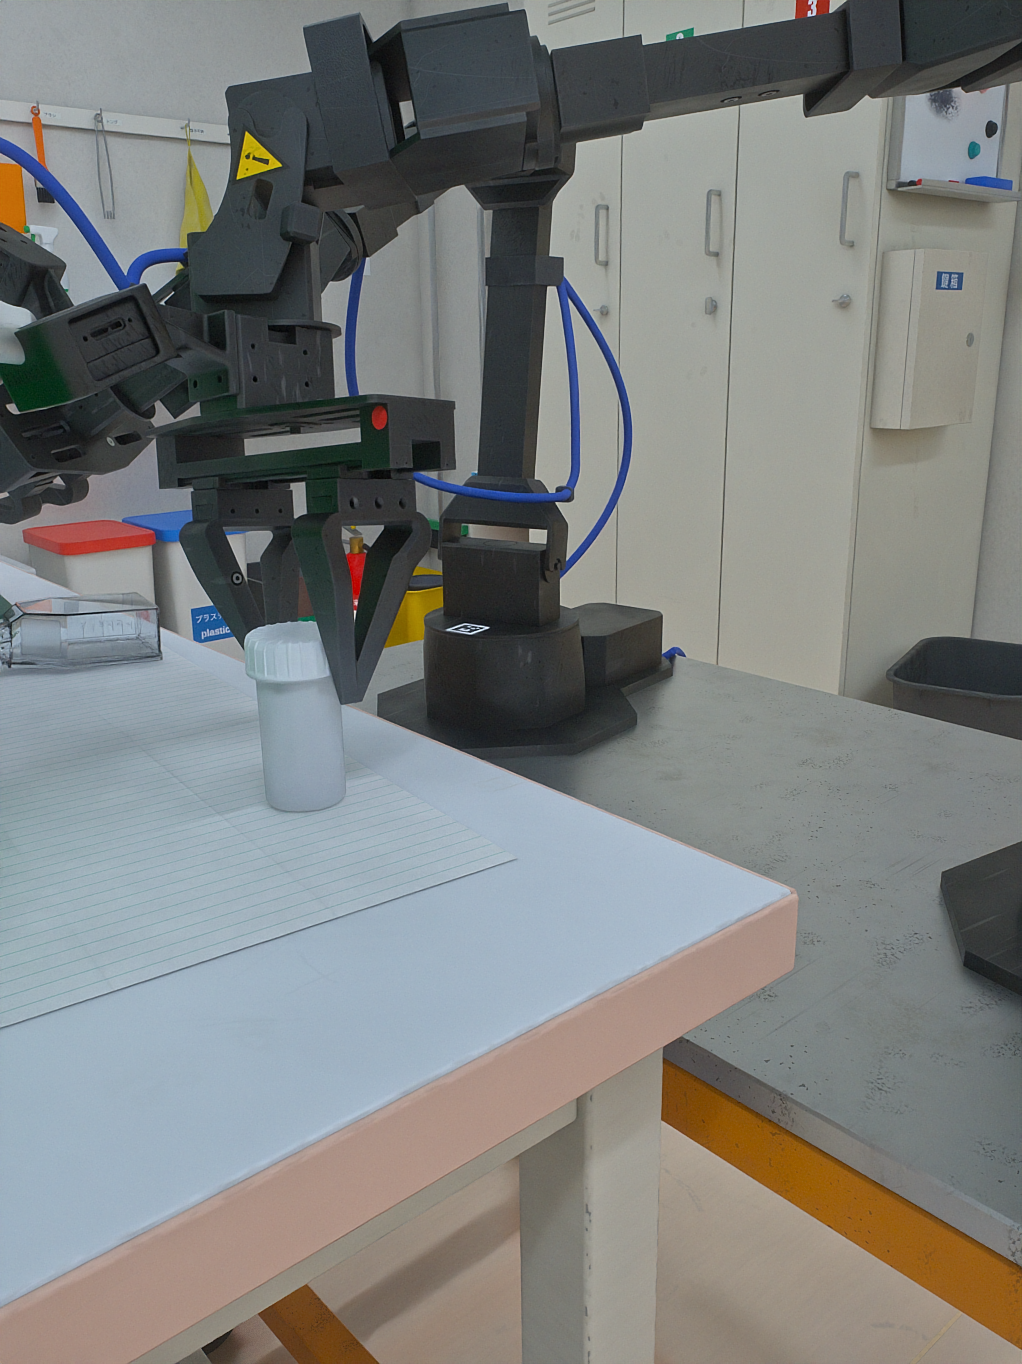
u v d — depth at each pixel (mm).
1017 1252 390
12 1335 230
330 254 636
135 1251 245
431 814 460
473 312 3534
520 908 385
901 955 557
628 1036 346
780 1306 1174
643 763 813
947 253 1962
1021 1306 395
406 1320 1164
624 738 864
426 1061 304
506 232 843
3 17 2766
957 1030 497
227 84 3157
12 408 2970
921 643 2227
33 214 2904
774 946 390
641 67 416
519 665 848
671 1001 357
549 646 855
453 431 413
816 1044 489
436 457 410
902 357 1984
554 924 374
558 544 859
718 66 420
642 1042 351
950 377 2054
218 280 417
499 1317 1166
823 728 879
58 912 385
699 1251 1247
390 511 428
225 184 3213
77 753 535
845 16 417
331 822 454
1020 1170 414
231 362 411
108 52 2938
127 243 3071
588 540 943
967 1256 408
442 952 358
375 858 422
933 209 2047
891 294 1976
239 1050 310
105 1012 329
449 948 360
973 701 1934
